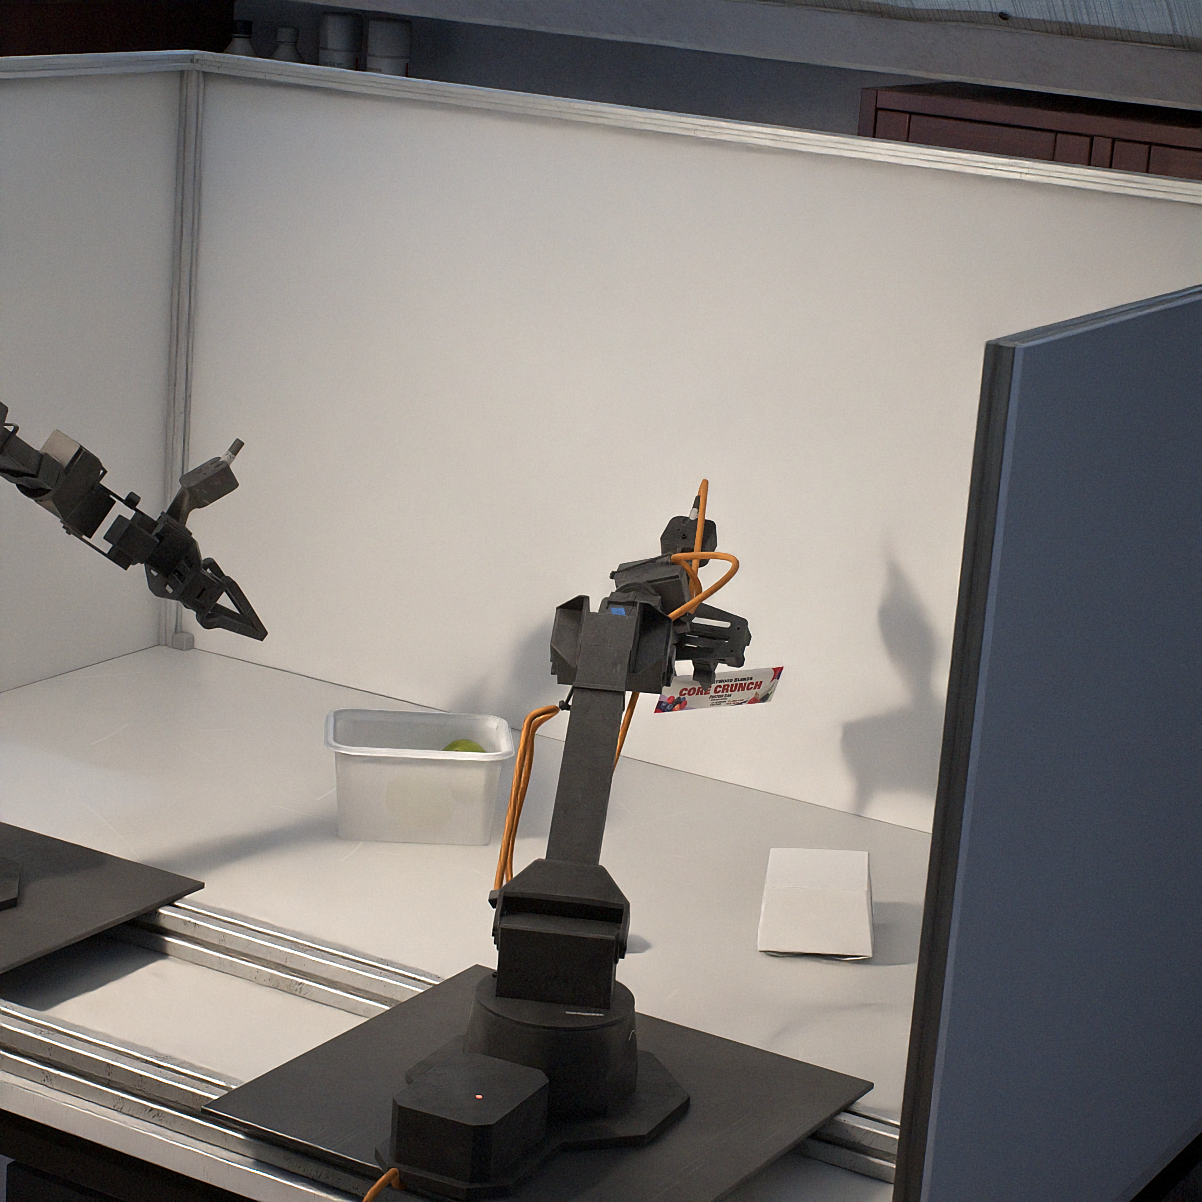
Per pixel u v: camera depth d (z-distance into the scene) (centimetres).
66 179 329.1
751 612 319.0
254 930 261.5
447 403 334.3
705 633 287.6
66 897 263.2
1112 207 290.0
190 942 263.2
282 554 350.2
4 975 257.0
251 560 352.7
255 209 343.1
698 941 277.3
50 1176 285.5
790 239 308.5
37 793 303.8
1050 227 293.6
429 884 286.7
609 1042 224.3
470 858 294.7
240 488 351.6
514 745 331.7
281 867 288.1
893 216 302.1
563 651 244.2
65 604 343.2
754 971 271.0
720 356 315.3
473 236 328.5
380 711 305.8
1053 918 205.2
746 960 273.5
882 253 303.5
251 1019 251.7
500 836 301.7
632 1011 227.2
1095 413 193.2
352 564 345.2
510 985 226.8
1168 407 205.3
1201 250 286.2
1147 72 344.4
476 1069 220.5
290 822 301.0
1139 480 203.0
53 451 274.8
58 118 326.1
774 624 317.8
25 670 339.3
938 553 306.3
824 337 308.6
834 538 312.2
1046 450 186.9
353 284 337.9
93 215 334.3
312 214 339.1
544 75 432.7
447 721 306.5
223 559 354.9
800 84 410.1
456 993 248.6
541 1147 218.9
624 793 318.1
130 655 354.7
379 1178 220.6
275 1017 252.5
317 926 273.7
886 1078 249.7
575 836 231.4
